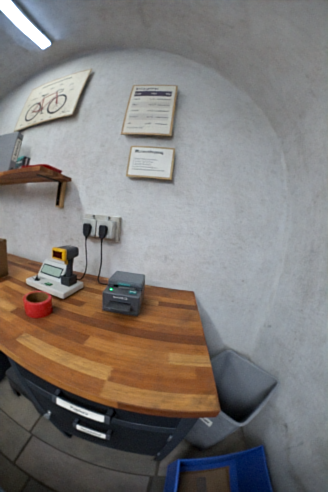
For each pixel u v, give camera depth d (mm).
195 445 431
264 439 291
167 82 739
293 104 451
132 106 737
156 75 735
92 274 897
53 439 274
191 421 237
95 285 723
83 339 366
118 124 791
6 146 670
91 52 715
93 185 842
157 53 702
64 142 824
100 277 833
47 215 879
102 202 846
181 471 217
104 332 416
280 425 287
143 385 262
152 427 251
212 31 355
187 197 813
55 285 575
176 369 317
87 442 370
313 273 534
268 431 322
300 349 478
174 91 710
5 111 824
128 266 873
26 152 843
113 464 236
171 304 651
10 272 626
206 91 730
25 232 903
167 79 735
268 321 789
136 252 860
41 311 398
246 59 448
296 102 425
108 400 212
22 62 453
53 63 725
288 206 755
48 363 252
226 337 880
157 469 242
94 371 273
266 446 222
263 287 833
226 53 493
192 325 511
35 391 280
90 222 774
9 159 694
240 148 760
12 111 818
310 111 387
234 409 606
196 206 814
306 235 608
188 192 809
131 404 211
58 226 883
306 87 304
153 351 372
